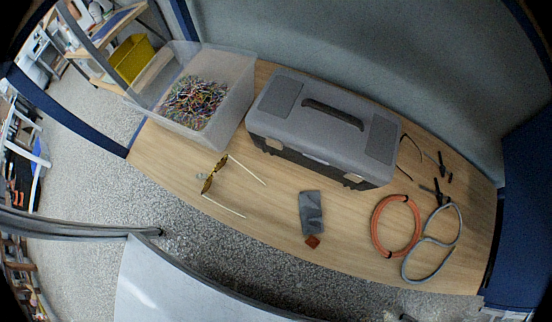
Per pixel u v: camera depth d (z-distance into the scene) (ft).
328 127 1.400
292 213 1.790
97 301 1.703
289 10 1.603
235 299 1.392
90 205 2.294
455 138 1.974
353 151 1.346
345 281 2.089
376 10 1.184
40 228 0.407
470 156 2.007
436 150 1.995
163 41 2.758
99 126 2.780
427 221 1.699
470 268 1.462
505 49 0.459
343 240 1.709
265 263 2.175
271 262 2.180
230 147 1.981
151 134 2.037
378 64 1.785
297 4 1.493
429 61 1.334
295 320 1.333
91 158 2.568
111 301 1.778
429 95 1.716
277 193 1.845
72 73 3.682
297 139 1.379
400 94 1.998
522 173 0.698
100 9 1.422
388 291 2.002
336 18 1.488
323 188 1.860
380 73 1.888
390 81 1.911
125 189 2.412
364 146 1.359
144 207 2.343
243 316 1.335
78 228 0.837
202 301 1.365
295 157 1.721
